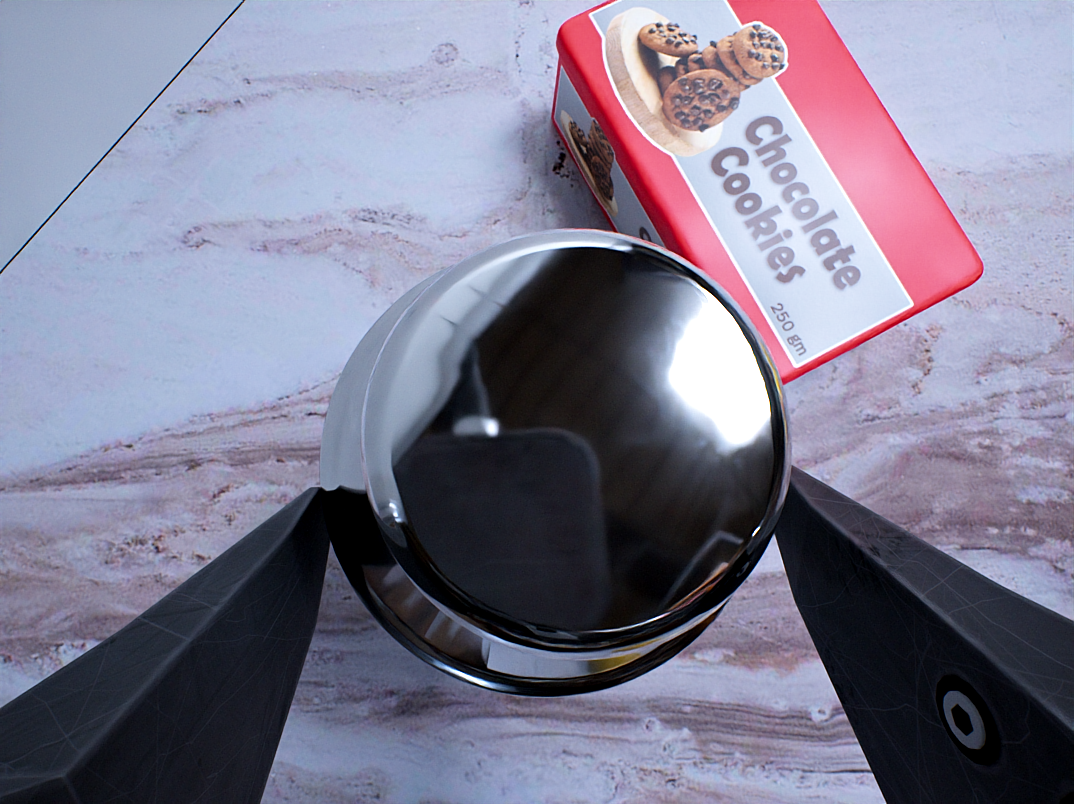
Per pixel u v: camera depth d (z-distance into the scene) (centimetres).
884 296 19.8
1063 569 23.6
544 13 26.3
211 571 9.1
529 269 6.6
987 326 24.8
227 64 25.7
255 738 9.1
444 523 6.2
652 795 22.3
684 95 20.6
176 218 24.8
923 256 20.0
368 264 24.7
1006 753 6.5
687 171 20.2
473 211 25.1
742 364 6.5
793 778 22.4
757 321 19.6
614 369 6.4
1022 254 25.3
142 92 24.7
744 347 6.5
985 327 24.8
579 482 6.3
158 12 23.2
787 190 20.2
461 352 6.4
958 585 7.7
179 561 23.0
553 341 6.5
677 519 6.2
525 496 6.2
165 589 22.9
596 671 10.8
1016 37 26.6
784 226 20.1
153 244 24.6
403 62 25.9
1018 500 23.9
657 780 22.3
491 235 24.9
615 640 6.1
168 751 7.4
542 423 6.3
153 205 24.8
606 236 6.7
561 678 10.8
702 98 20.6
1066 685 6.2
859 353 24.6
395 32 26.0
